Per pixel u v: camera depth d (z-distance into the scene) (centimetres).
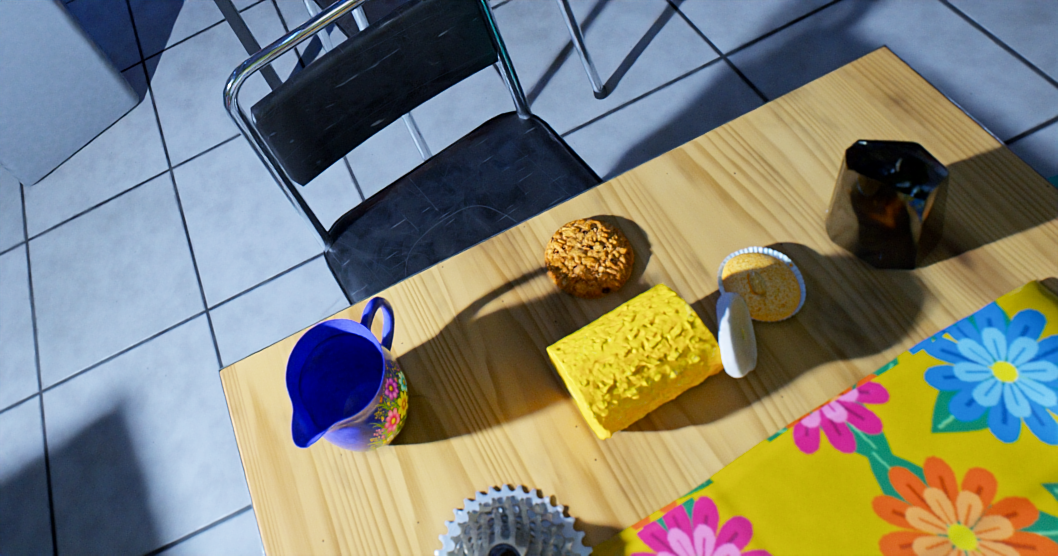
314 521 85.2
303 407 81.8
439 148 195.8
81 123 229.5
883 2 180.5
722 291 84.4
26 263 216.7
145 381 184.7
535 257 94.3
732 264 85.3
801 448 75.0
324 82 119.2
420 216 135.2
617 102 187.4
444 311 94.0
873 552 69.0
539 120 140.0
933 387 74.4
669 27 194.8
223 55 239.0
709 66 185.2
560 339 88.0
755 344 80.9
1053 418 70.1
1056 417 70.0
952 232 81.7
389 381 81.8
